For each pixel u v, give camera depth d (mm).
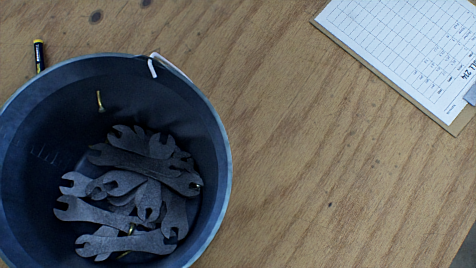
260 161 1000
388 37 1049
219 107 1021
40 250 804
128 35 1050
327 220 978
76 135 937
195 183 929
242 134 1010
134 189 940
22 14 1058
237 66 1038
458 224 978
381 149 1006
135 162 936
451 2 1066
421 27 1054
